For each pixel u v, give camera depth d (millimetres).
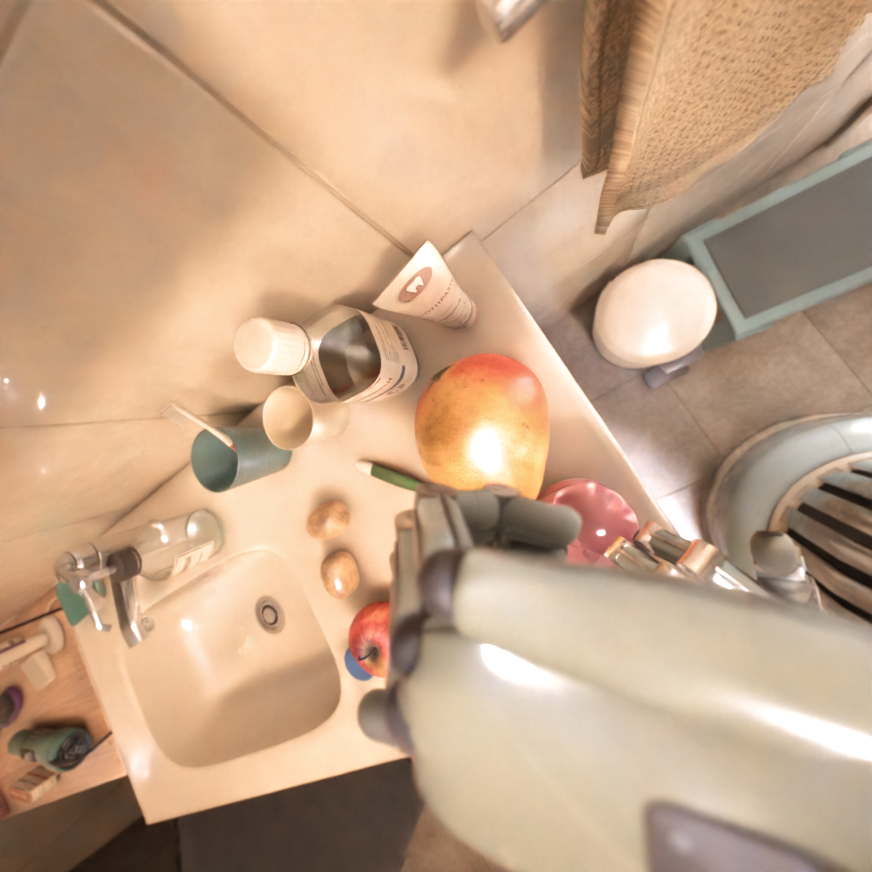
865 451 745
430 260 296
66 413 349
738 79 233
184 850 905
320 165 255
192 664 781
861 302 911
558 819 82
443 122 276
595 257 782
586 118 260
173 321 314
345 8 185
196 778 644
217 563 604
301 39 187
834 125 827
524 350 407
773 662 66
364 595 499
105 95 167
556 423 398
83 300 253
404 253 402
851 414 830
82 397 340
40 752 814
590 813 77
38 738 853
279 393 442
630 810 73
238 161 224
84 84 161
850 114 815
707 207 891
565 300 989
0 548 541
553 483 402
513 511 147
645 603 77
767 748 66
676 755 70
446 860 1405
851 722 61
